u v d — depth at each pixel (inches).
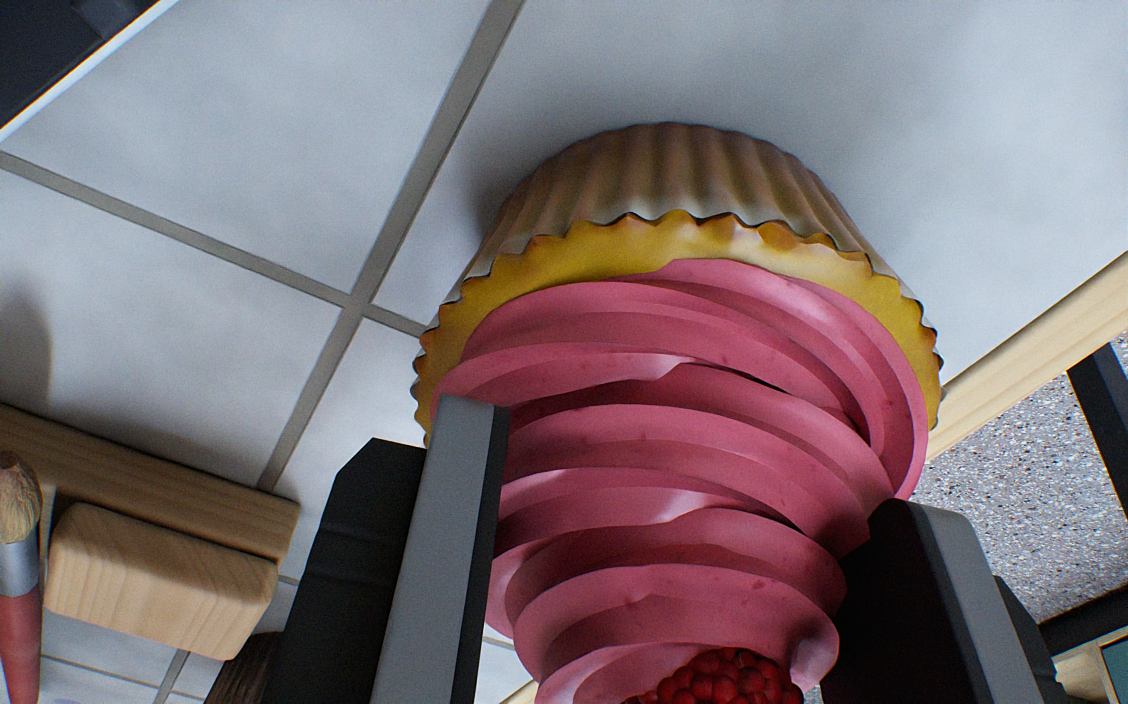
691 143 4.12
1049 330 5.09
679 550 3.19
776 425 3.32
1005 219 4.56
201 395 6.24
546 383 3.46
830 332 3.49
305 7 4.01
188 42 4.18
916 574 3.13
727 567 3.07
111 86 4.40
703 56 4.03
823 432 3.39
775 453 3.23
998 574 73.59
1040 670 3.04
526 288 3.60
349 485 2.83
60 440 6.52
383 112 4.39
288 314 5.54
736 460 3.23
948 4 3.76
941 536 3.19
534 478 3.31
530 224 3.85
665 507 3.25
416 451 3.02
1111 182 4.34
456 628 2.36
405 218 4.88
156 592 6.49
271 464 6.83
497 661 9.27
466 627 2.37
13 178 4.89
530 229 3.80
